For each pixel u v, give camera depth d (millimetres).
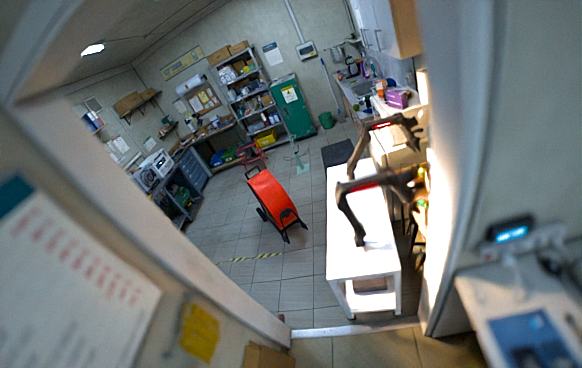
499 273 615
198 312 862
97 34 429
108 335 543
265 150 4542
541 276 536
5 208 397
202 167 4498
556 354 394
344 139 3587
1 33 314
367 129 1335
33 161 484
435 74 410
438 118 470
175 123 4463
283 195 2147
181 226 3730
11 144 437
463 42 282
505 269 612
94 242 598
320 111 4162
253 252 2576
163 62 3733
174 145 4581
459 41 290
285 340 1547
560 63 267
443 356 1105
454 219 532
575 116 315
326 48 3400
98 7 331
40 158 504
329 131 4013
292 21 3172
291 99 3639
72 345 447
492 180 445
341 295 1254
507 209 496
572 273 482
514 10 239
